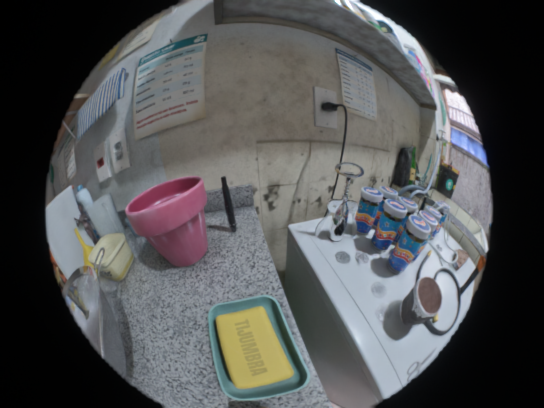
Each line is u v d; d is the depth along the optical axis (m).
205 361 0.073
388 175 0.487
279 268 0.571
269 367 0.060
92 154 0.149
